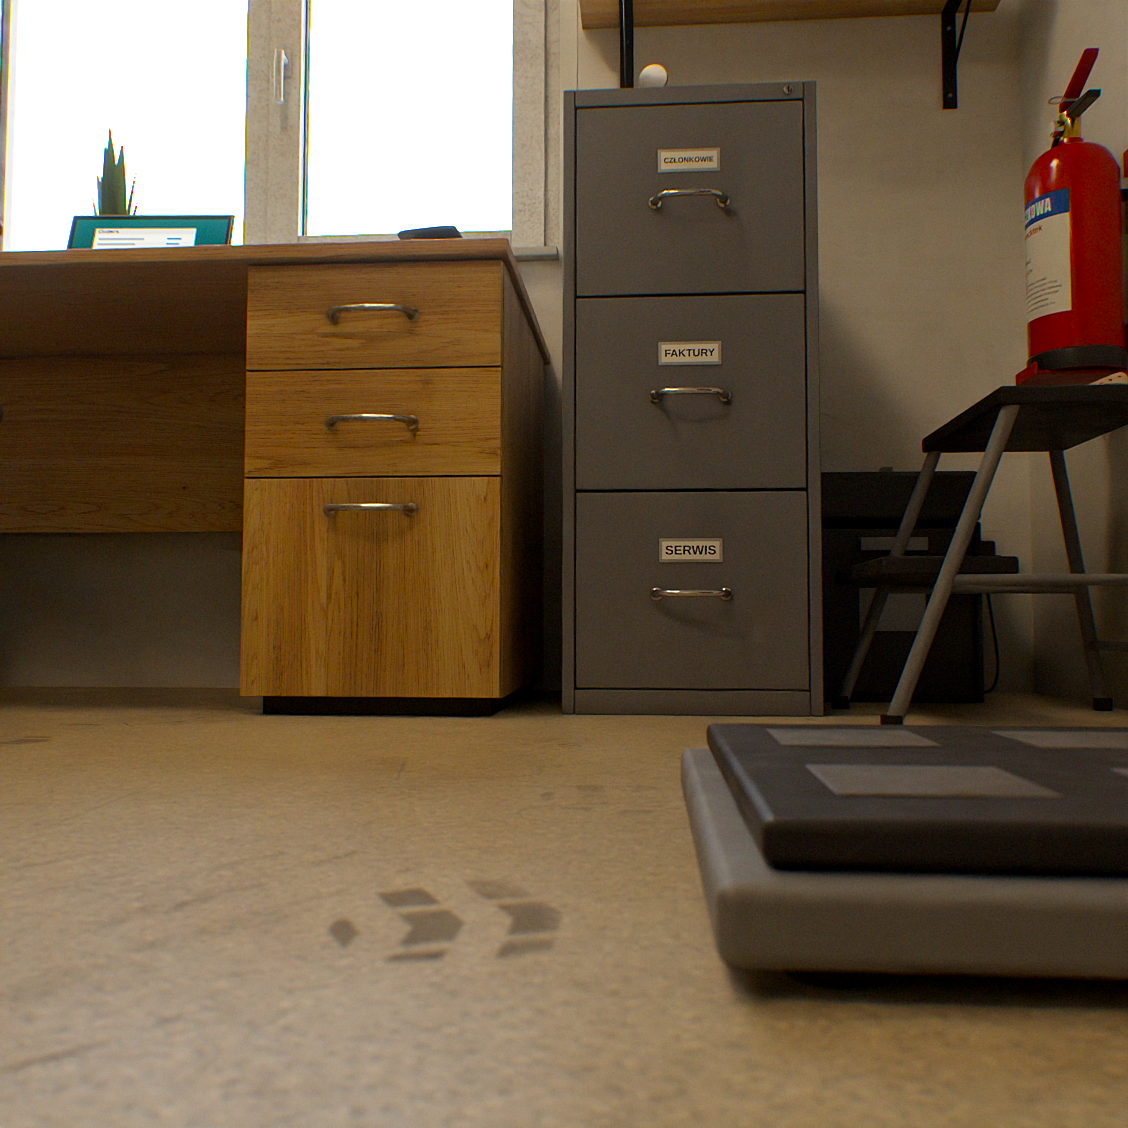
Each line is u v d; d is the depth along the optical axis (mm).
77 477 2273
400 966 452
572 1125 309
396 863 645
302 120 2614
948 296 2304
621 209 1740
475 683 1635
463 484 1654
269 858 658
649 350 1723
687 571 1698
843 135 2343
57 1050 362
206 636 2396
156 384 2270
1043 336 1748
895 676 1975
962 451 1845
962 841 421
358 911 538
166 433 2262
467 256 1667
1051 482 2144
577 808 838
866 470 2297
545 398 2364
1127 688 1806
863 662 1981
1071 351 1711
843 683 1835
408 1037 374
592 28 2397
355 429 1673
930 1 2291
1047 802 468
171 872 621
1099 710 1793
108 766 1077
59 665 2421
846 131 2343
